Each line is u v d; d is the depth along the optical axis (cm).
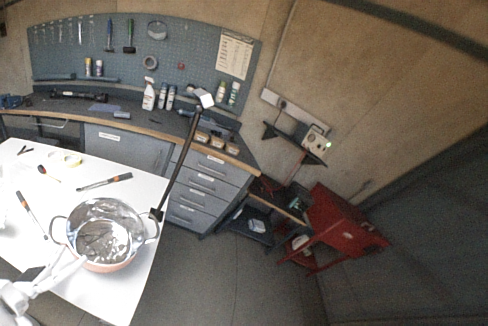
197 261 119.7
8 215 67.5
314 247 81.1
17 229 62.6
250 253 114.3
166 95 122.5
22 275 36.7
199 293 100.9
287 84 47.6
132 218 55.3
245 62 60.8
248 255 113.4
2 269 123.3
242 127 99.2
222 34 56.7
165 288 108.3
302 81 37.0
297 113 52.1
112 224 58.4
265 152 95.8
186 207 119.2
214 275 108.4
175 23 70.5
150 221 63.1
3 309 25.0
